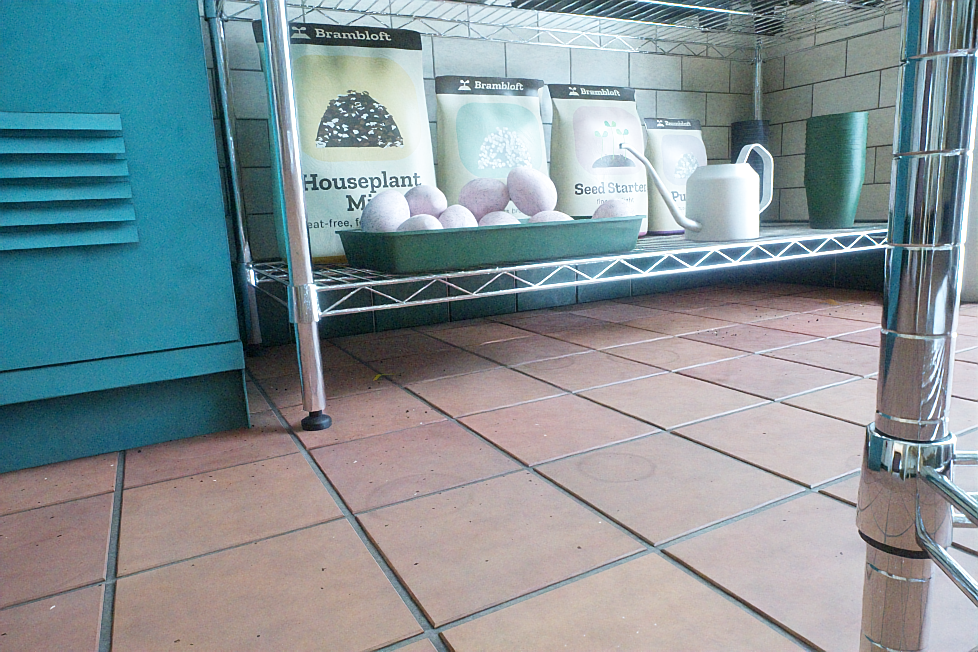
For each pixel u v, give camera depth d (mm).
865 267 1392
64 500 539
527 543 434
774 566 393
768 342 972
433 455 596
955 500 170
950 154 174
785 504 470
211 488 547
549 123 1312
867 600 209
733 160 1373
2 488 569
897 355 189
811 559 399
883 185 1339
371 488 532
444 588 387
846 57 1374
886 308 192
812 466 532
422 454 599
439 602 374
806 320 1122
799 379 776
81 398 626
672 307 1316
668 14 1168
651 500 487
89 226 583
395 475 555
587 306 1379
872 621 208
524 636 341
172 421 667
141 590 401
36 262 568
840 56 1383
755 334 1031
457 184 1026
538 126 1083
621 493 501
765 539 424
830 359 860
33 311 573
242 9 1020
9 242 554
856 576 379
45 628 368
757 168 1346
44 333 579
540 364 909
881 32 1303
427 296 1237
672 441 601
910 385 188
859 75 1353
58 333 584
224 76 972
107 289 597
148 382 626
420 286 1227
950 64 170
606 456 574
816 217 1196
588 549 422
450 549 431
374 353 1029
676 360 894
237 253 1021
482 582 391
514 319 1274
